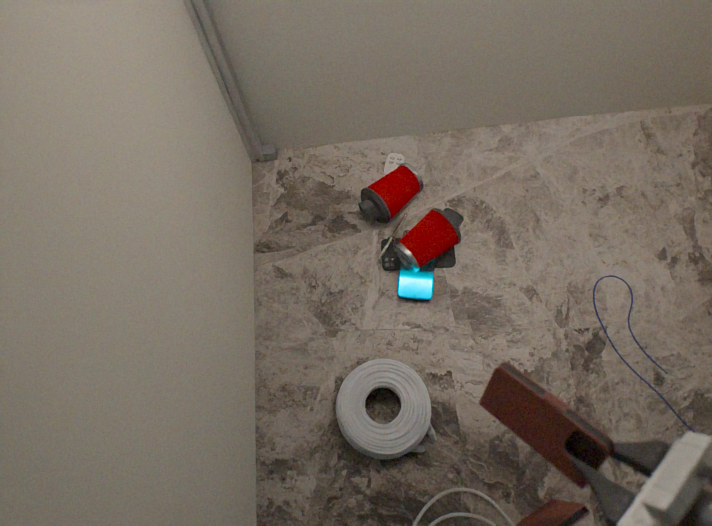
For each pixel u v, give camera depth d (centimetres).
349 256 107.4
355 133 115.3
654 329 98.4
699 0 88.8
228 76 92.2
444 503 89.3
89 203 44.0
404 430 88.8
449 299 102.7
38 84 38.0
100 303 44.1
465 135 116.9
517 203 109.8
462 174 113.2
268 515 90.1
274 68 95.4
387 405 95.8
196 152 76.1
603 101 112.8
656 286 101.5
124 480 45.1
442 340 99.8
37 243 36.2
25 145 35.9
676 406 93.0
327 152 117.3
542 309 101.0
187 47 77.1
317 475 92.1
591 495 88.5
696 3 89.3
